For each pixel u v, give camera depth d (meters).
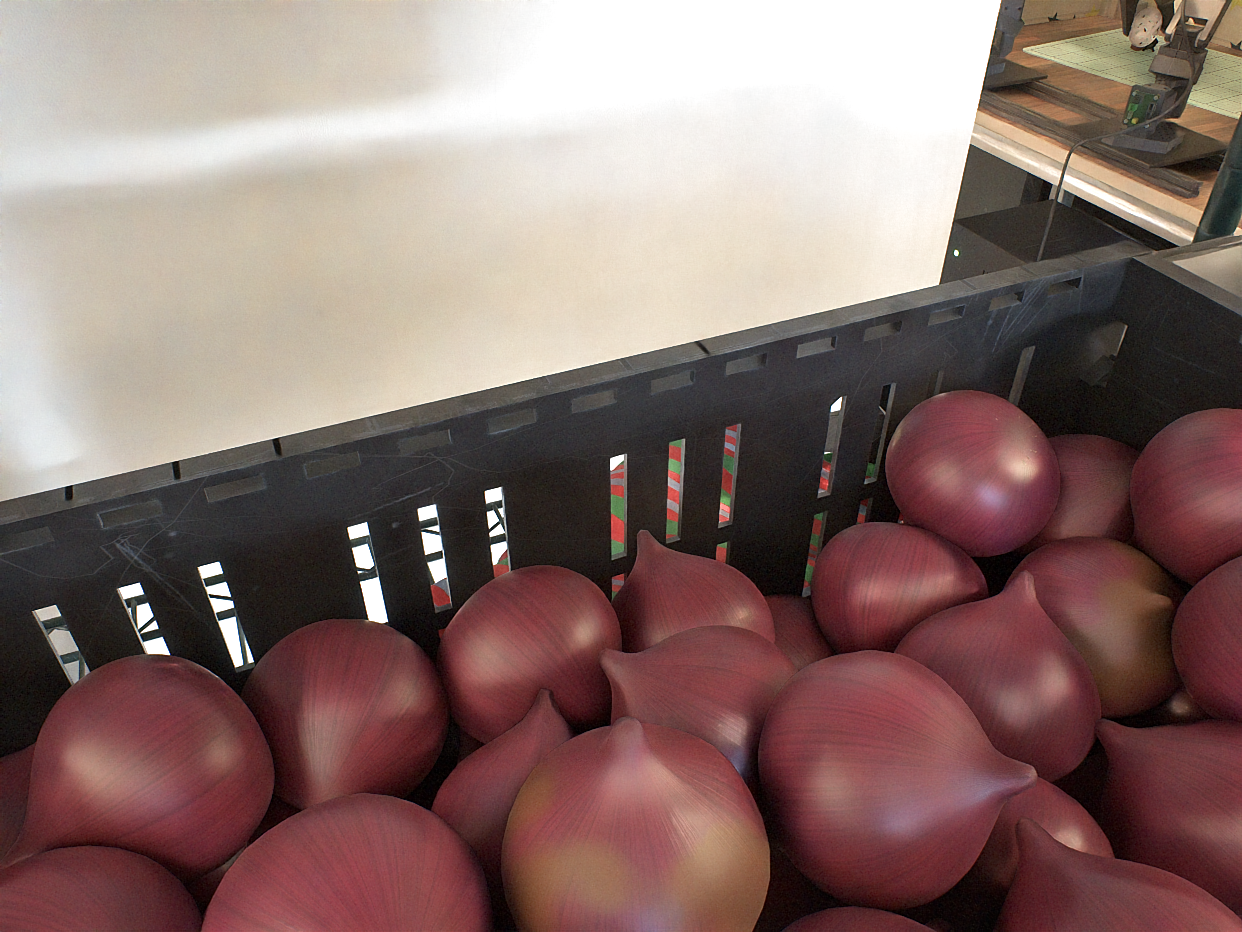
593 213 0.745
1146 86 1.285
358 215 0.674
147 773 0.281
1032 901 0.261
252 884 0.233
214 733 0.293
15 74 0.550
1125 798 0.325
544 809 0.253
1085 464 0.427
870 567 0.394
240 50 0.588
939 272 0.926
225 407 0.716
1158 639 0.363
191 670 0.307
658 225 0.773
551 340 0.795
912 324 0.409
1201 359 0.420
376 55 0.620
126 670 0.300
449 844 0.252
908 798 0.260
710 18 0.693
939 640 0.350
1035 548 0.436
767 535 0.450
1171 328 0.430
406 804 0.259
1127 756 0.329
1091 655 0.369
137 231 0.623
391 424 0.339
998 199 2.669
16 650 0.325
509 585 0.360
